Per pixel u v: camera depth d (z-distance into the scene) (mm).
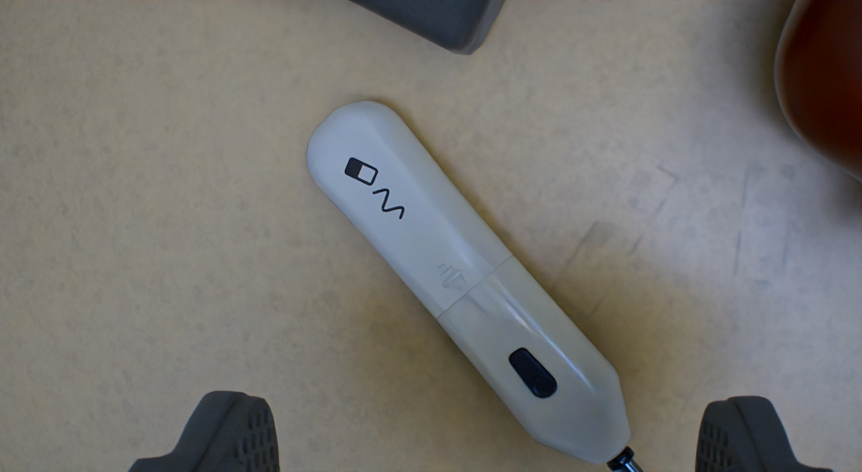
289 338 233
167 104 235
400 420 227
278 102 226
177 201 238
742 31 192
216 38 229
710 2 193
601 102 203
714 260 200
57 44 244
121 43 238
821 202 191
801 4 150
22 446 266
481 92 211
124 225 244
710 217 199
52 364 258
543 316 194
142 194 241
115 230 245
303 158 226
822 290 193
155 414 248
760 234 196
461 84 212
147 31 235
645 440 209
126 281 246
